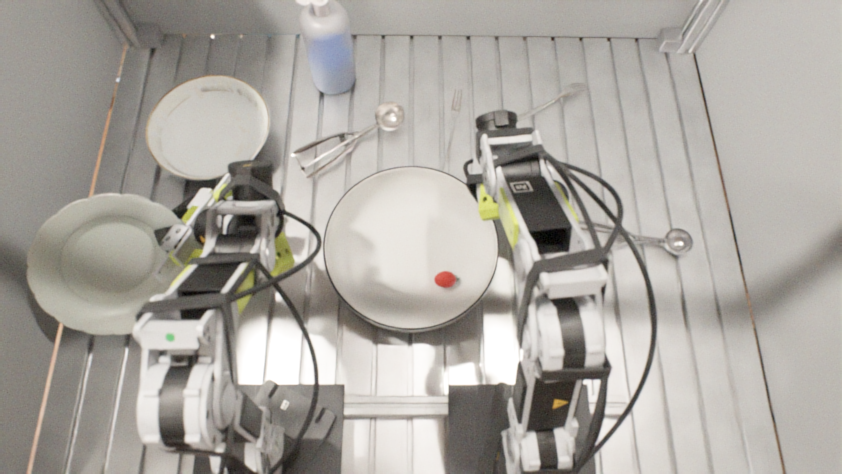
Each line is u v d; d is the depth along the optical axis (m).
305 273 1.070
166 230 0.902
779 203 0.978
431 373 1.006
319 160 1.159
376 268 1.064
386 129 1.161
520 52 1.265
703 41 1.235
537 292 1.063
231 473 0.756
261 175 0.815
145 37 1.224
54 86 1.006
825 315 0.865
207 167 1.135
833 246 0.850
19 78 0.914
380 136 1.194
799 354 0.924
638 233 1.123
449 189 1.089
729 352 1.028
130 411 0.974
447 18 1.231
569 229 0.653
